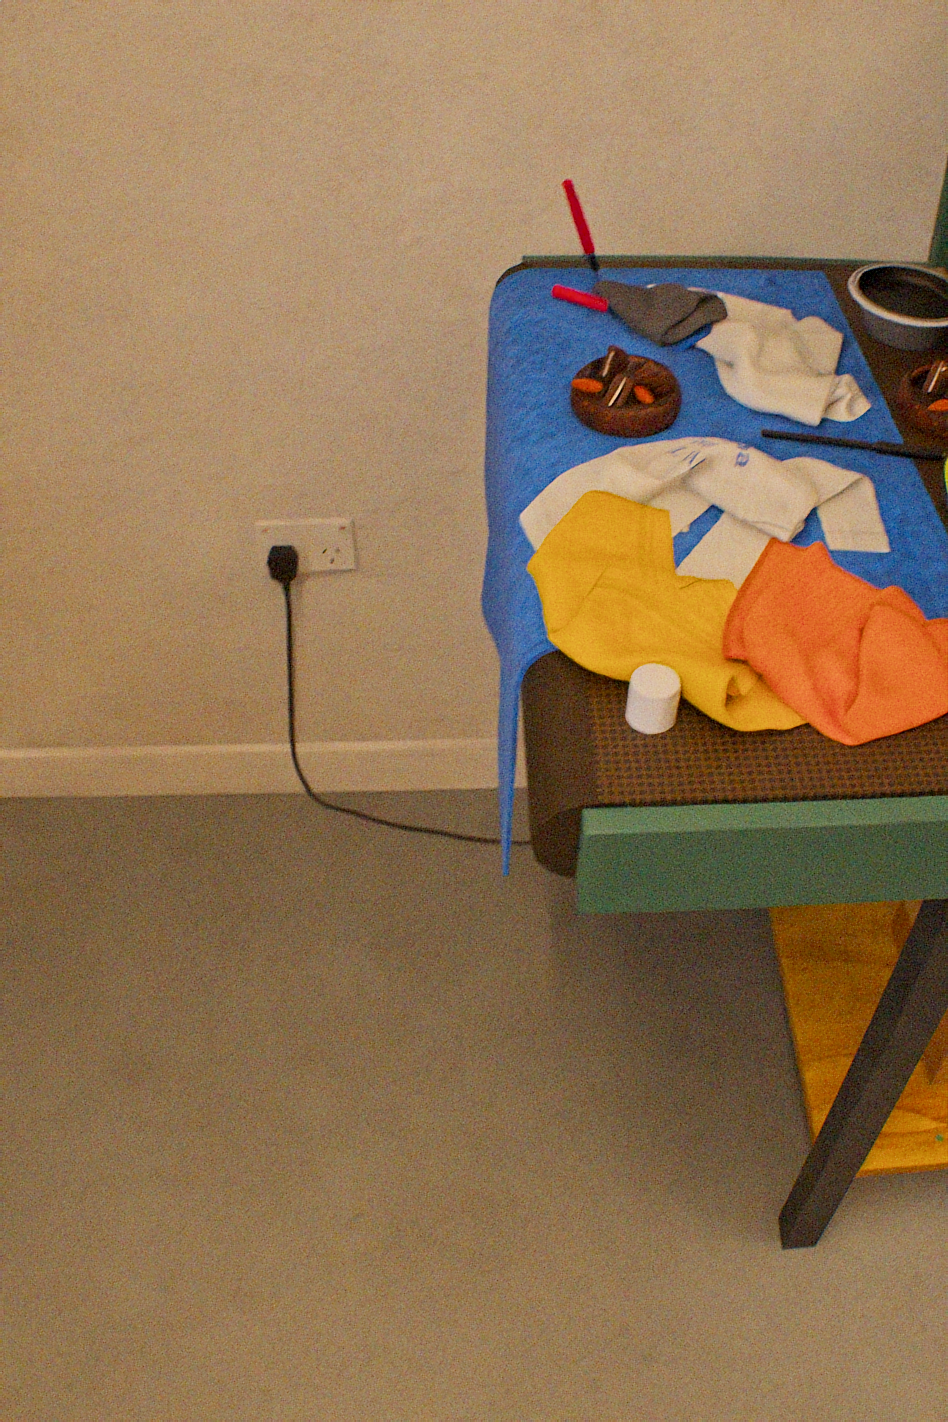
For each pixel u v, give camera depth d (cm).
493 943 171.4
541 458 102.5
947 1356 131.5
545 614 88.1
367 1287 139.3
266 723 180.9
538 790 82.0
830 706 83.1
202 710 178.7
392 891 177.3
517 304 119.9
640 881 81.2
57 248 128.5
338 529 154.8
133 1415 128.3
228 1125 153.2
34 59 113.7
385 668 173.9
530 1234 143.7
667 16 113.3
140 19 111.7
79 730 180.9
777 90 118.6
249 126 120.3
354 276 132.7
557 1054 160.0
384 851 182.0
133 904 175.7
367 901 176.2
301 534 156.1
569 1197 146.8
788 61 116.4
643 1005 164.7
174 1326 135.6
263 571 160.1
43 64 114.1
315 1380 131.7
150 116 118.9
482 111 120.1
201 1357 133.2
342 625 168.1
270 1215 145.2
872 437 104.4
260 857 181.3
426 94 118.6
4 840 183.2
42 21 111.0
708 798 78.8
